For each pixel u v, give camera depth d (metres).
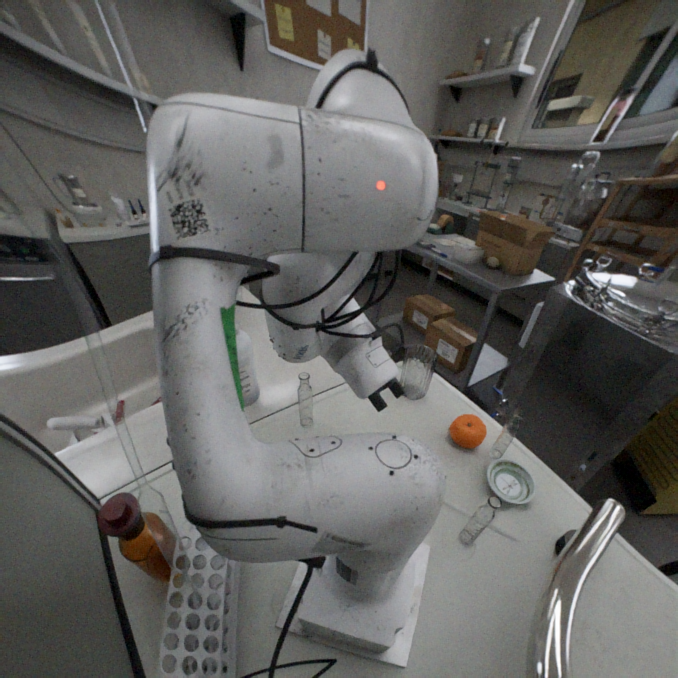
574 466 1.468
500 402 1.641
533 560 0.462
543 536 0.490
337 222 0.154
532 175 2.501
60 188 1.629
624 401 1.128
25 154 1.677
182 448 0.156
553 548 0.476
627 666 0.363
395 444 0.200
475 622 0.402
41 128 1.661
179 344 0.141
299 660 0.360
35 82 1.587
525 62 2.330
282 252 0.176
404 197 0.147
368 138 0.131
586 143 2.230
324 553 0.196
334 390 0.669
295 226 0.152
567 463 1.497
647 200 2.083
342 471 0.185
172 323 0.137
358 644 0.353
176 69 1.768
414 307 2.057
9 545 0.239
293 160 0.127
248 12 1.674
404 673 0.358
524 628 0.396
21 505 0.271
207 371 0.154
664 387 0.985
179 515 0.469
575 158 2.271
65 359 0.730
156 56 1.720
